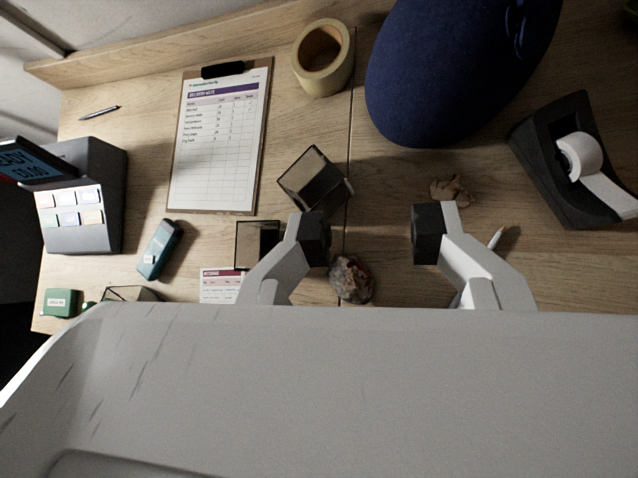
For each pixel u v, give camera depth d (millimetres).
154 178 604
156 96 624
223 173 537
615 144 346
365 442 51
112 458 64
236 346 70
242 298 88
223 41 524
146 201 607
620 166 342
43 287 698
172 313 82
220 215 536
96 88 695
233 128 539
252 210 509
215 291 523
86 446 64
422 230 89
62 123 729
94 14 524
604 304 336
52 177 567
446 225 88
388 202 430
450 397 52
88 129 693
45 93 797
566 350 53
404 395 54
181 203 567
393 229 424
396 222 423
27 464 65
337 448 52
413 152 424
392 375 57
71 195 603
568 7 376
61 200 615
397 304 413
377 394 56
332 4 437
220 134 548
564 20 375
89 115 684
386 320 65
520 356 54
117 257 622
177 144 585
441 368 56
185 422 62
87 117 688
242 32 500
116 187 605
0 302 1932
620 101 349
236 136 534
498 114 389
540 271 358
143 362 74
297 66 451
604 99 354
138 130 634
